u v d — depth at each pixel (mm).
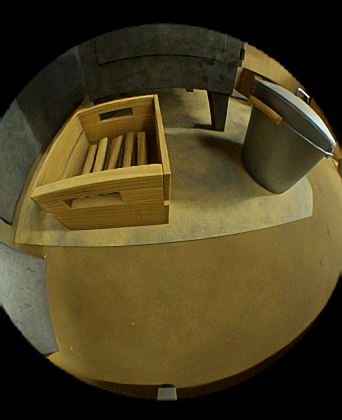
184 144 430
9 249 163
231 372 143
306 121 118
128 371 162
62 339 182
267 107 173
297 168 224
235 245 299
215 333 213
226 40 124
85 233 309
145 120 366
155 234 308
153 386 136
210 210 330
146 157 335
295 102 117
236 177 374
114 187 186
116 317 234
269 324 199
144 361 182
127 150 349
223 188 357
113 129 377
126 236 307
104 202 225
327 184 403
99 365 161
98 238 304
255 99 189
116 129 379
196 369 166
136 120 362
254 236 305
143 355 191
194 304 248
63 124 581
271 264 271
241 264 279
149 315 239
